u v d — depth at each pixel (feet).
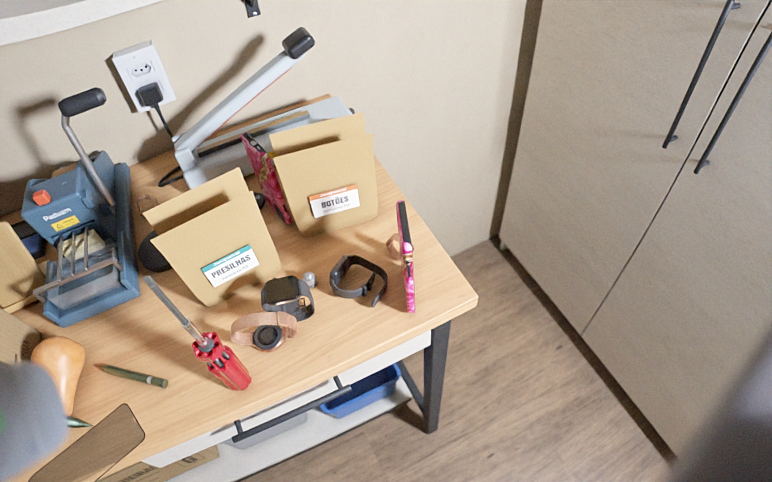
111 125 2.425
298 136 1.875
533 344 4.850
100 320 1.903
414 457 4.064
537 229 4.644
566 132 3.620
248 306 1.972
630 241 3.389
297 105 3.029
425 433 4.226
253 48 2.598
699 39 2.181
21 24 1.312
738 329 2.627
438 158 4.238
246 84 2.248
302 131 1.863
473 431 4.226
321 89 3.072
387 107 3.493
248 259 1.854
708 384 3.038
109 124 2.413
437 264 2.119
